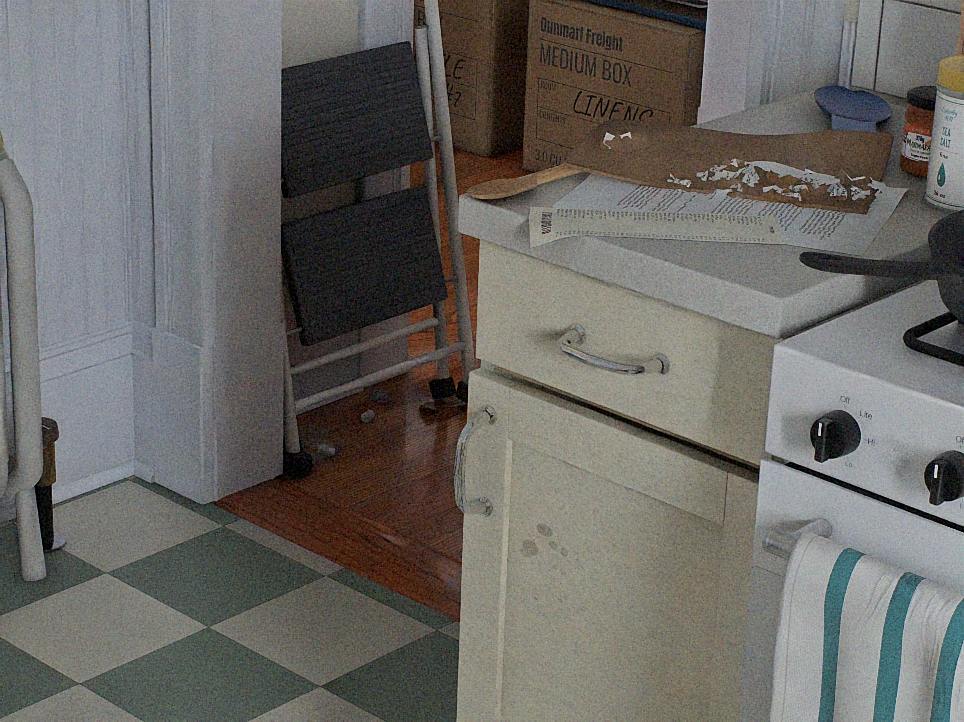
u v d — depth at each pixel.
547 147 5.262
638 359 2.121
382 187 3.989
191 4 3.341
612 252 2.080
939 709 1.791
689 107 4.971
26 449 3.290
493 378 2.267
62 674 3.130
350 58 3.752
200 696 3.089
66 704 3.058
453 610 3.331
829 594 1.851
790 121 2.471
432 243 3.918
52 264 3.511
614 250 2.078
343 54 3.852
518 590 2.325
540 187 2.226
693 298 2.028
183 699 3.080
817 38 2.608
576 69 5.140
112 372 3.646
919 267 1.838
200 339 3.530
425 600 3.358
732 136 2.394
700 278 2.017
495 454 2.285
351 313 3.786
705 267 2.029
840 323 1.975
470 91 5.383
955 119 2.165
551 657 2.317
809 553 1.865
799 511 1.944
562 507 2.251
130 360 3.667
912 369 1.883
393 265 3.855
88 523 3.557
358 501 3.664
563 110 5.198
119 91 3.512
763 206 2.189
